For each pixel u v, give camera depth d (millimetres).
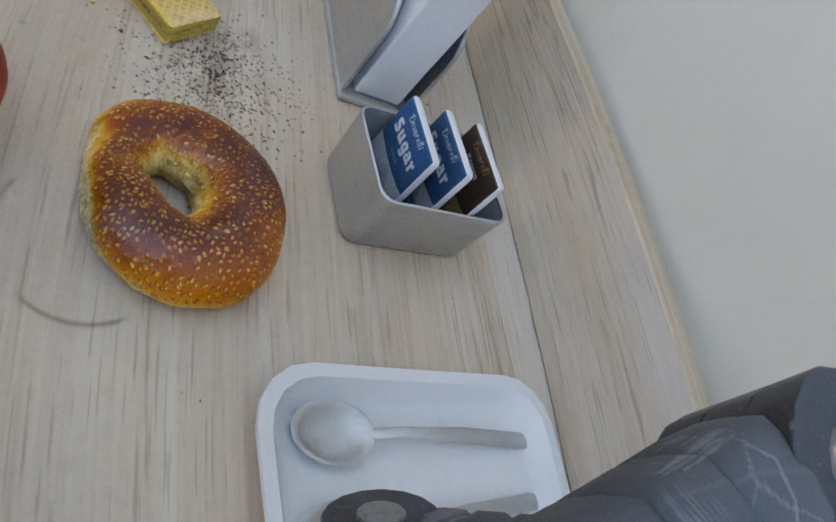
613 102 440
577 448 354
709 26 381
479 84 502
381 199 314
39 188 254
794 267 312
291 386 269
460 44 388
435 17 361
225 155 287
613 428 337
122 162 257
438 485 300
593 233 377
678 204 381
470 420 331
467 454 319
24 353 221
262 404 255
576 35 483
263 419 252
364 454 277
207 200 276
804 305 303
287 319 299
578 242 386
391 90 408
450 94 478
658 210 393
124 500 218
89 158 255
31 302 231
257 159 297
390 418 303
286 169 344
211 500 238
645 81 419
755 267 331
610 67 448
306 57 400
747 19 358
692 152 379
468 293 382
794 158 321
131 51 319
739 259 340
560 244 398
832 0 311
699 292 358
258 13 394
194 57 343
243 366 274
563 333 381
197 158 282
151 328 257
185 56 339
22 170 253
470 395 333
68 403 222
